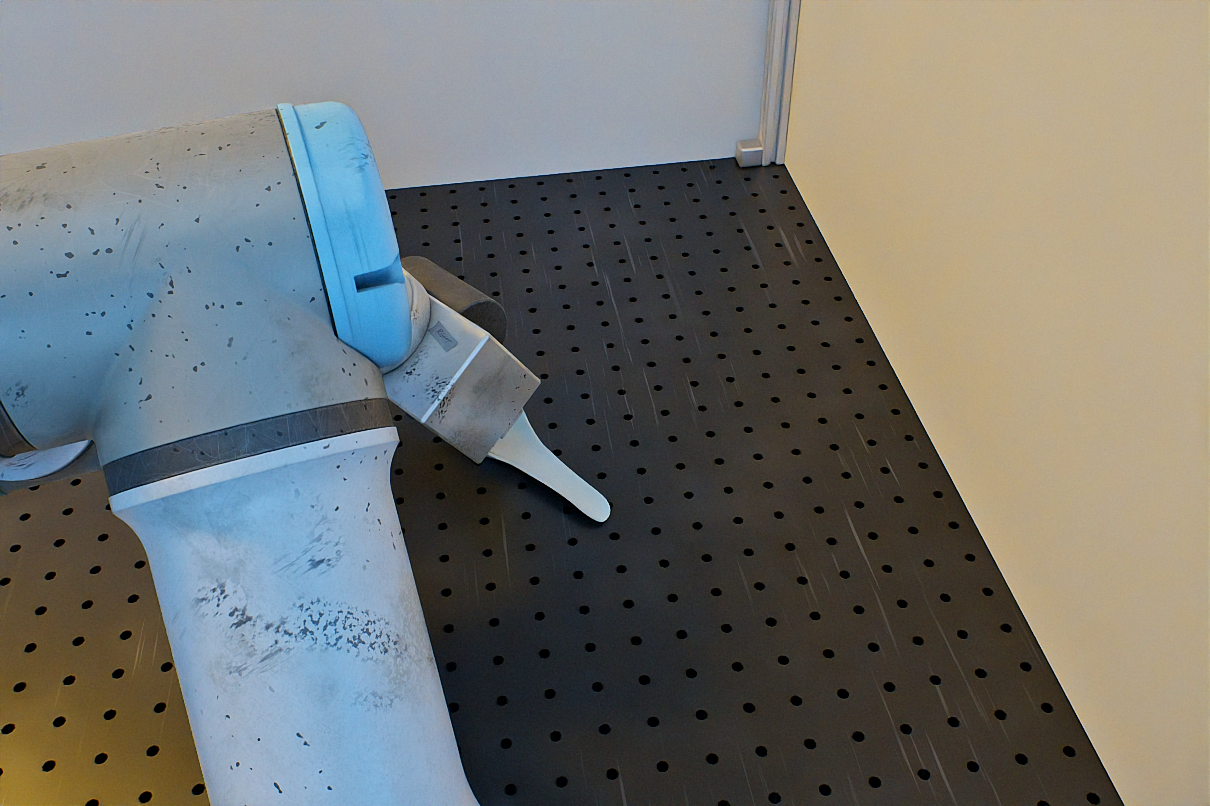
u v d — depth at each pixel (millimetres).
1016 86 558
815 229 904
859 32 763
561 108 932
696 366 779
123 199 263
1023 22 544
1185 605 467
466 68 895
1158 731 498
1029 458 590
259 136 277
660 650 604
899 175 722
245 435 264
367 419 285
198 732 277
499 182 964
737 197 941
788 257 875
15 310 254
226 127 280
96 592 639
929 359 708
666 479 699
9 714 580
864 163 783
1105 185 490
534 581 646
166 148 273
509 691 587
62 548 663
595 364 782
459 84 904
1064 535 562
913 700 579
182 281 263
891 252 751
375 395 292
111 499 277
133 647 610
